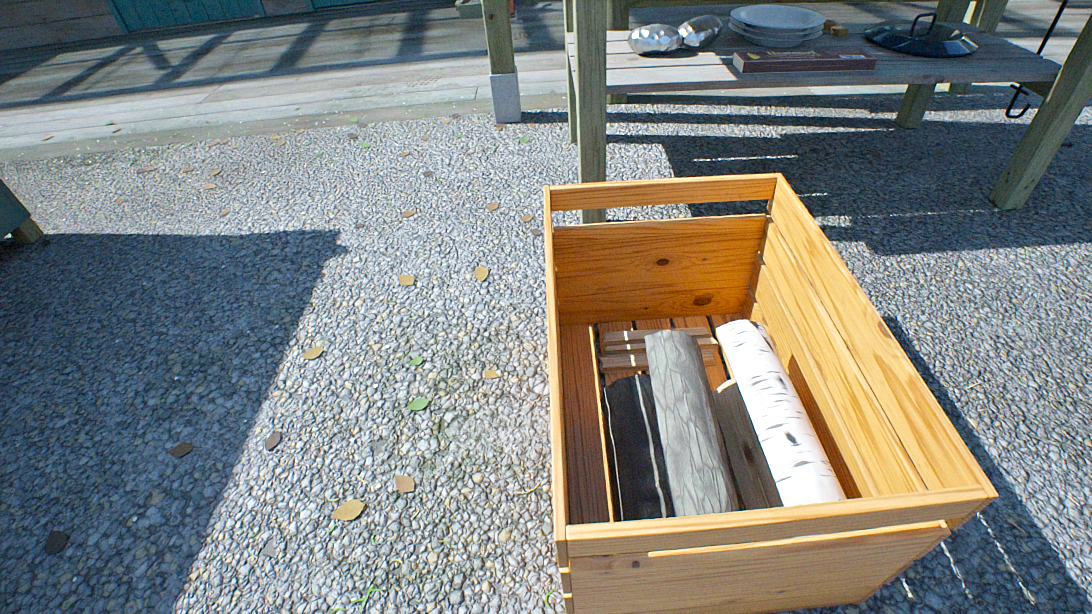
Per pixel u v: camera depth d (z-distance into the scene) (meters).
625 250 0.815
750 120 1.546
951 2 1.227
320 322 0.978
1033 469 0.668
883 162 1.326
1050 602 0.545
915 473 0.462
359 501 0.696
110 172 1.552
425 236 1.172
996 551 0.593
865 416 0.537
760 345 0.637
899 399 0.476
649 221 0.787
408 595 0.605
